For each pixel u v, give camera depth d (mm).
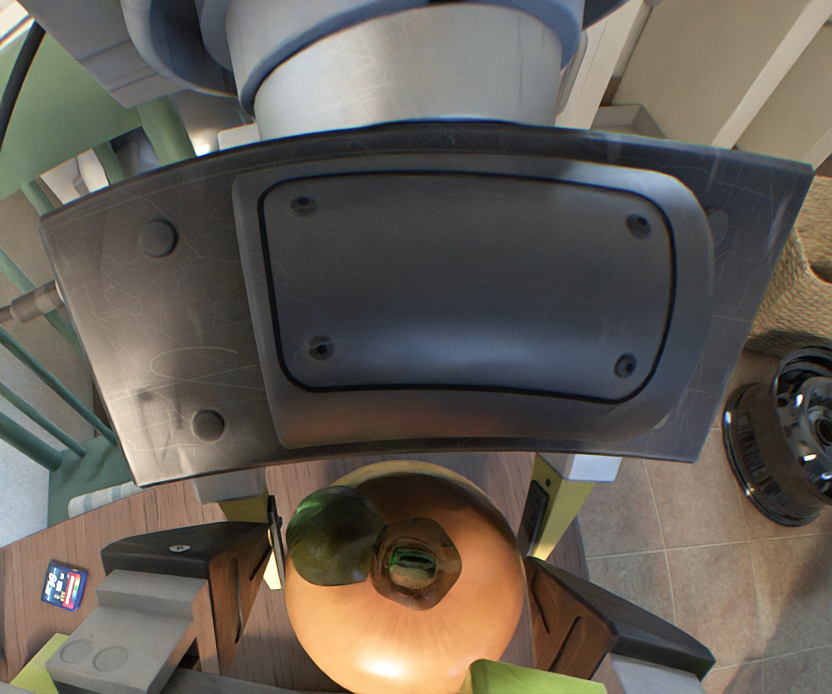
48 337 791
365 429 58
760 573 578
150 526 210
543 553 112
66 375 866
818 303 312
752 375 519
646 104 403
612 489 703
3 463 672
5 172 159
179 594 77
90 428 966
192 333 58
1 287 622
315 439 62
